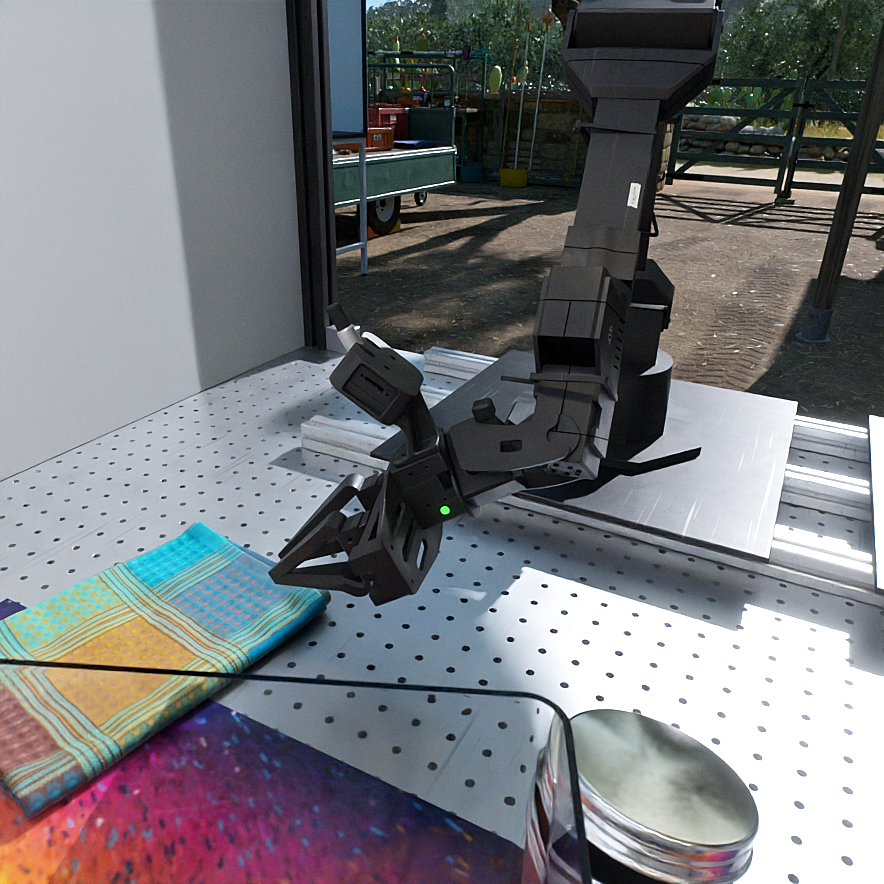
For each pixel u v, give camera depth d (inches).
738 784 12.37
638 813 10.99
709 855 10.67
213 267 36.84
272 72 37.50
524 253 214.02
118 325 32.48
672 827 10.87
